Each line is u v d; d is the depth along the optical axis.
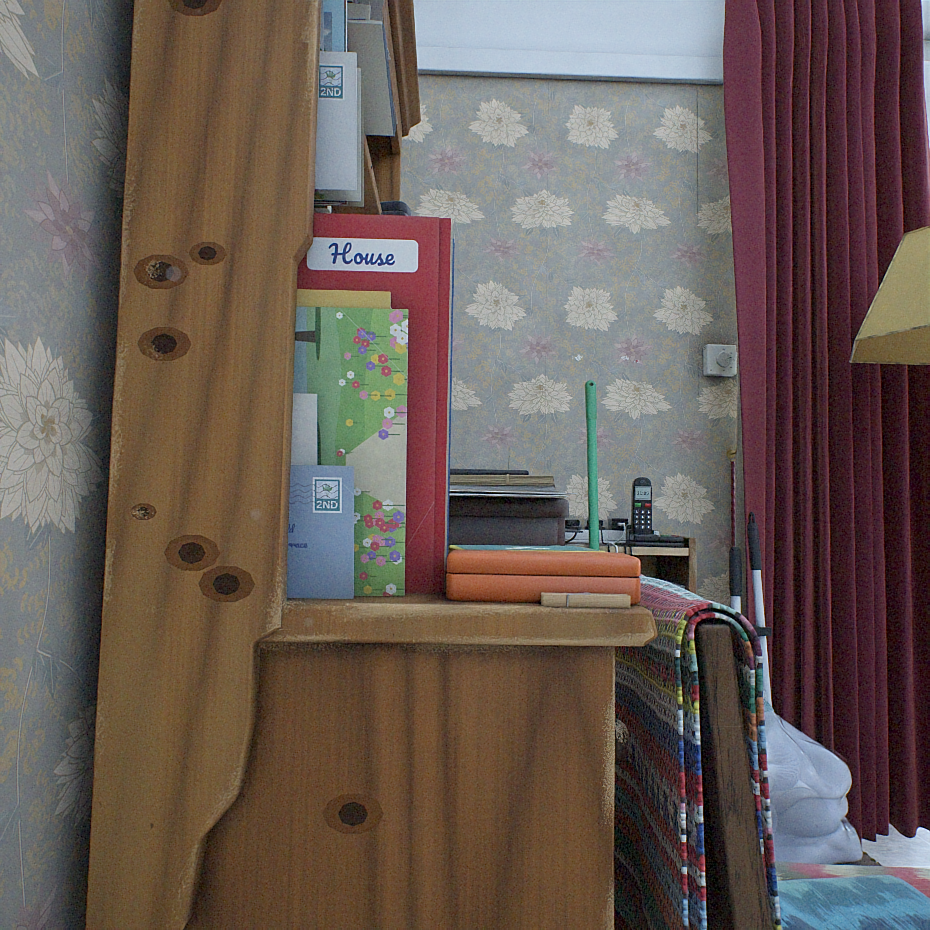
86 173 0.540
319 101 0.589
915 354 1.702
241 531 0.533
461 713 0.550
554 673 0.554
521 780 0.548
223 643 0.527
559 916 0.542
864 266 1.759
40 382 0.484
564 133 1.925
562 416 1.871
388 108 0.931
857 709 1.671
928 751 1.751
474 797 0.546
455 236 1.896
